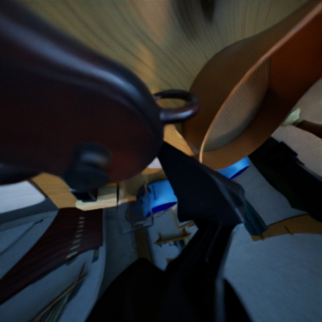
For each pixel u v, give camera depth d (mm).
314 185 133
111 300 50
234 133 194
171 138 137
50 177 99
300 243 497
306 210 456
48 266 1063
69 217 1404
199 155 101
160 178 223
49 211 1473
